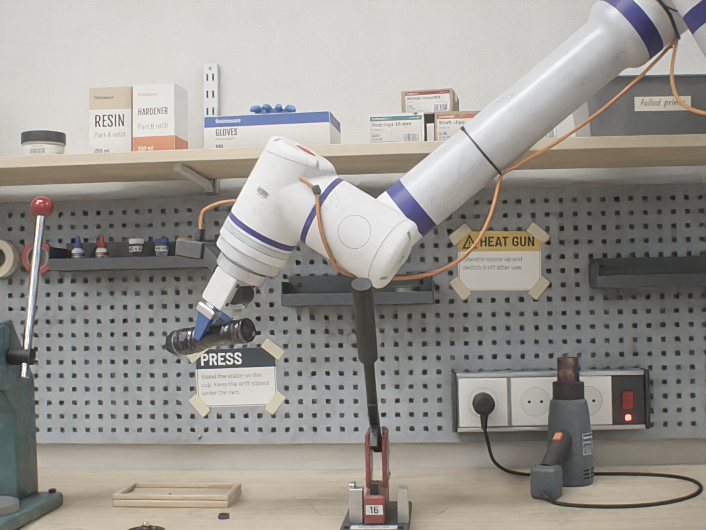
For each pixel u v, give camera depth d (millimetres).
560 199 1738
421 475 1662
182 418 1745
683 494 1441
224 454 1763
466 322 1714
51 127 1818
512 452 1723
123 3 1819
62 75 1822
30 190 1816
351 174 1737
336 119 1616
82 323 1768
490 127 1344
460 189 1355
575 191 1710
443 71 1766
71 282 1801
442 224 1725
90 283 1770
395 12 1778
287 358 1763
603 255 1728
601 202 1706
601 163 1647
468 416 1656
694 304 1684
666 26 1314
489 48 1761
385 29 1778
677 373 1681
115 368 1759
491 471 1683
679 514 1312
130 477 1682
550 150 1487
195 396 1744
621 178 1732
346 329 1730
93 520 1349
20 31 1833
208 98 1781
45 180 1721
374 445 1266
